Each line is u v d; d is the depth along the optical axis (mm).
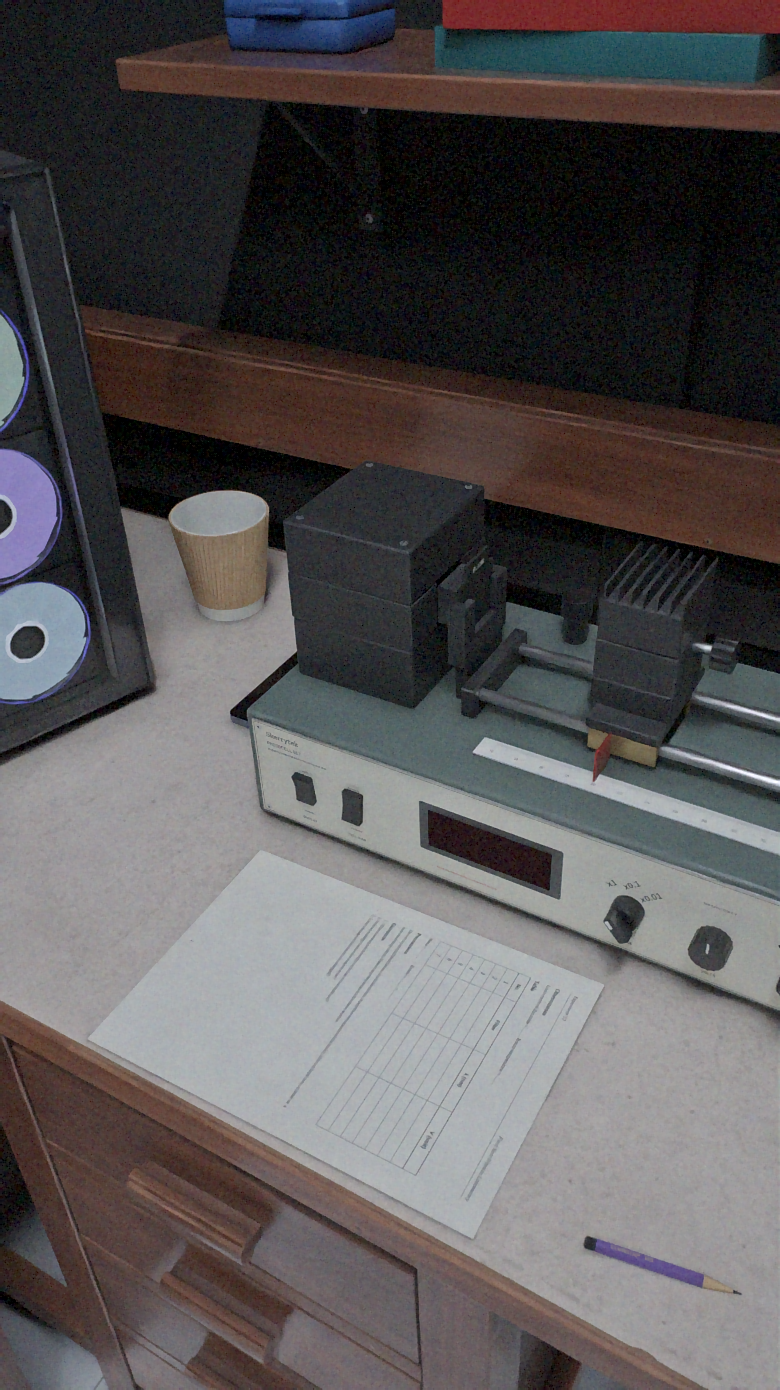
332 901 888
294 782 906
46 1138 1003
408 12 970
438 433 1076
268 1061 773
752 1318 630
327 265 1142
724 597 1082
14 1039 835
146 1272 1052
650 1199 686
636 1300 640
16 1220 1593
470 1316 746
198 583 1195
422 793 844
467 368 1122
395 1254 697
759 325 958
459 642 861
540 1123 729
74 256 1309
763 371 976
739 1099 737
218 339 1196
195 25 1078
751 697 888
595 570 1140
